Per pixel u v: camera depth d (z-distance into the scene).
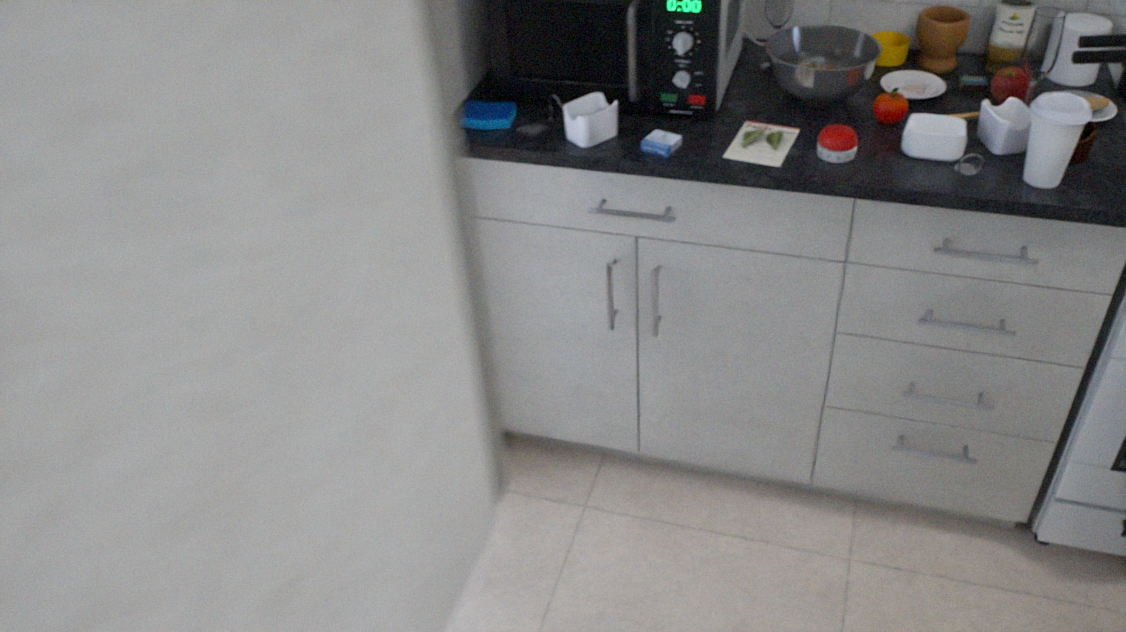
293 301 0.204
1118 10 1.896
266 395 0.199
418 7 0.241
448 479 0.308
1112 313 1.719
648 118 1.886
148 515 0.168
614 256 1.933
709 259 1.869
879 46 1.838
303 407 0.215
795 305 1.876
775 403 2.049
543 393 2.245
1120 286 1.694
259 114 0.183
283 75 0.189
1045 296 1.701
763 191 1.740
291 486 0.214
